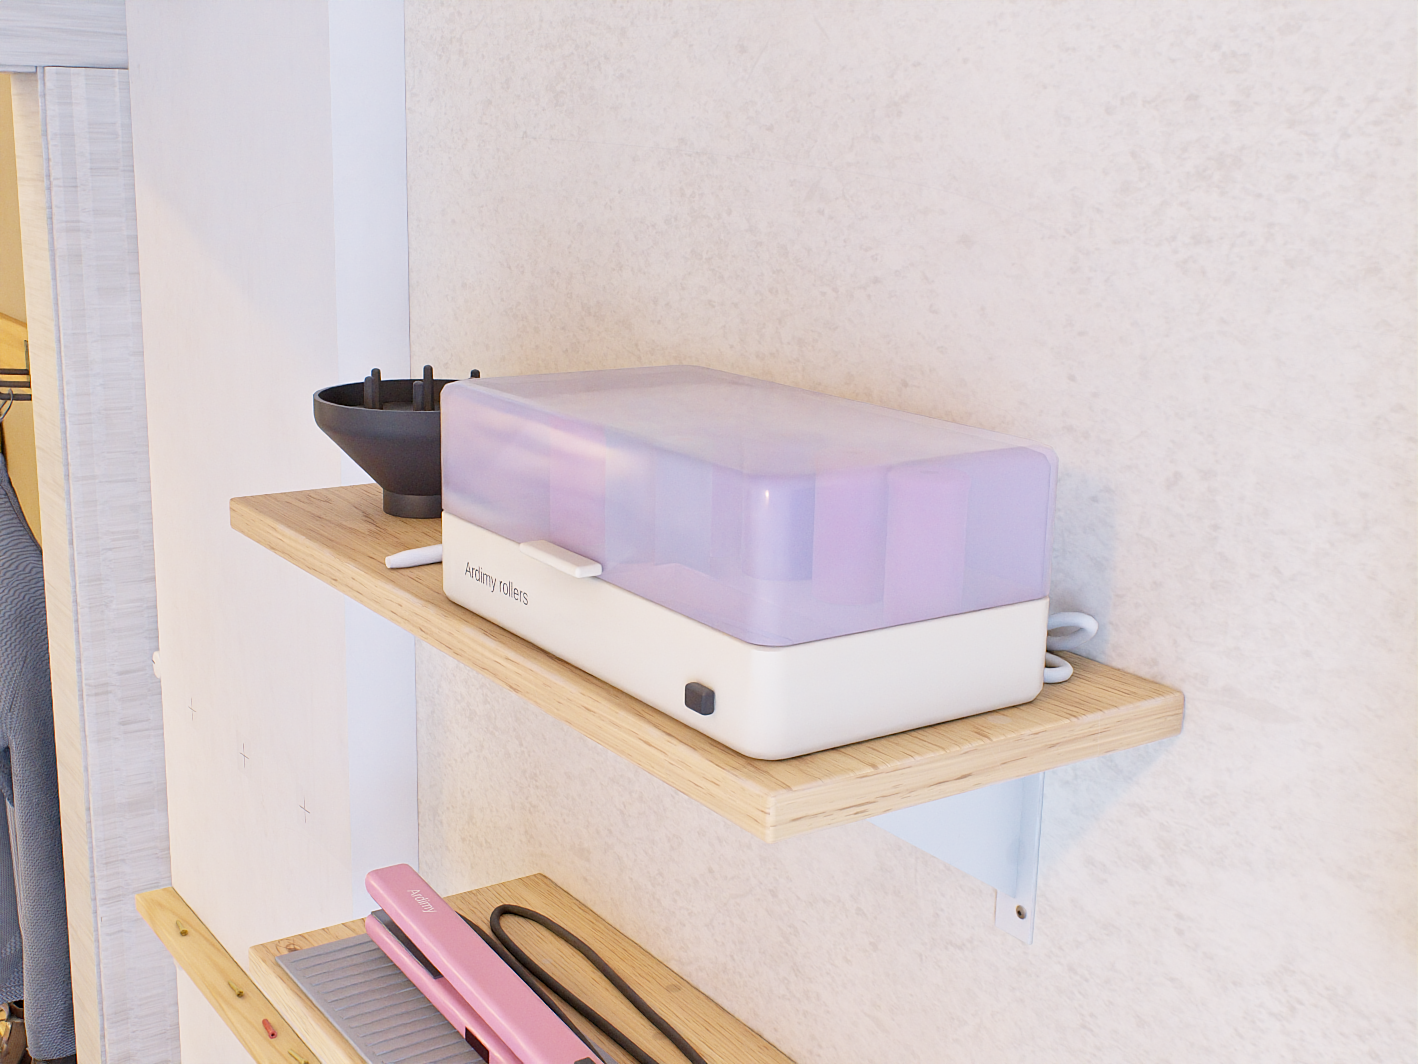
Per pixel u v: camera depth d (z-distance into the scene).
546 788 1.211
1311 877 0.675
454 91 1.210
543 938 1.129
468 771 1.317
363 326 1.294
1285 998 0.692
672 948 1.091
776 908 0.988
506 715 1.251
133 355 1.854
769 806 0.596
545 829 1.220
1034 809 0.797
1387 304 0.619
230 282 1.466
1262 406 0.669
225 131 1.435
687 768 0.637
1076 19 0.726
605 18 1.035
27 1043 2.134
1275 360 0.662
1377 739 0.643
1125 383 0.726
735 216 0.946
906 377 0.842
